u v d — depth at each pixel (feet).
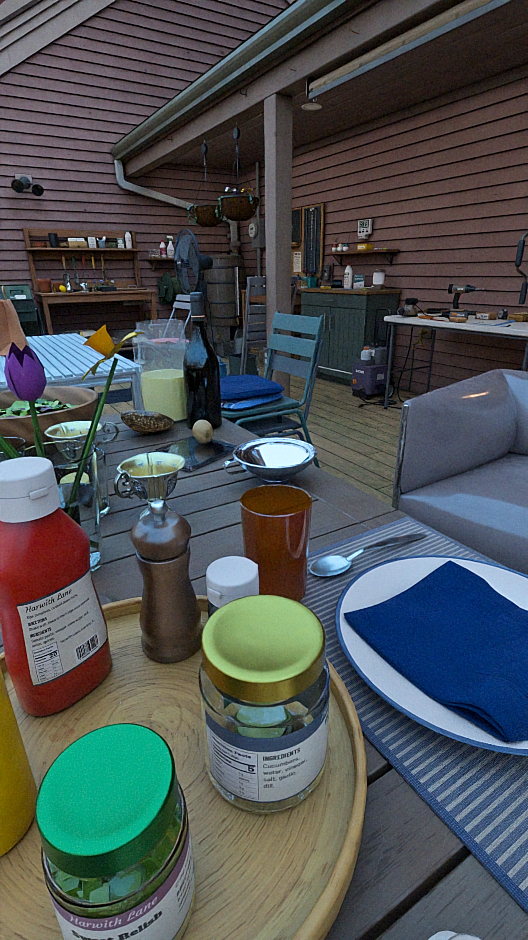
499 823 1.023
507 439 5.297
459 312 10.935
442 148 12.255
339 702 1.183
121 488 2.651
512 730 1.129
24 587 1.029
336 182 15.724
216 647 0.901
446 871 0.989
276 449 2.855
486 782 1.105
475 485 4.661
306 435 7.033
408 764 1.147
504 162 11.027
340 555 1.943
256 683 0.828
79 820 0.651
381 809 1.059
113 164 18.089
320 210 16.424
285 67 9.488
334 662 1.449
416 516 4.795
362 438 10.797
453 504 4.566
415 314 11.865
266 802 0.929
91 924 0.654
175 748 1.091
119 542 2.121
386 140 13.711
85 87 16.874
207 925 0.794
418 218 13.329
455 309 10.969
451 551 2.008
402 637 1.496
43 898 0.831
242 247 21.532
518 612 1.605
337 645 1.514
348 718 1.113
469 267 12.339
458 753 1.172
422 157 12.841
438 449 4.737
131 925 0.670
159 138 14.901
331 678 1.220
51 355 6.971
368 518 2.305
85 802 0.673
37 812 0.660
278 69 9.676
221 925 0.794
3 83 15.715
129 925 0.669
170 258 19.582
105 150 17.779
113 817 0.654
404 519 2.267
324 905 0.778
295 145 16.584
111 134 17.738
